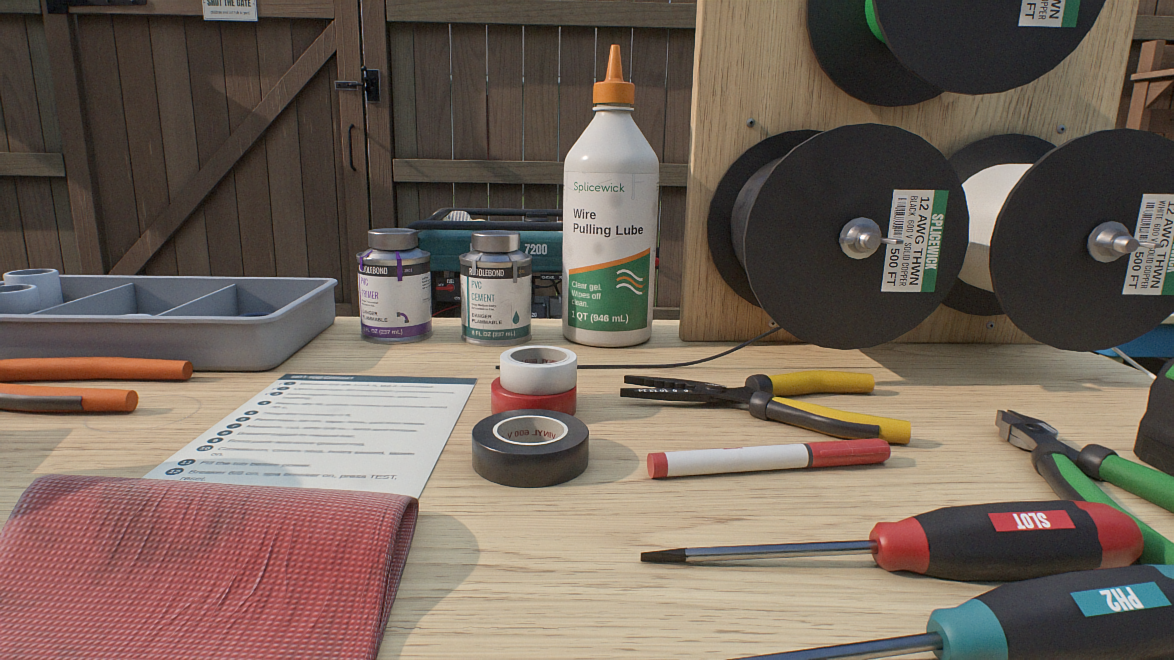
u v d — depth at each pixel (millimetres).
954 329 650
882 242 478
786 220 491
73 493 276
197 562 259
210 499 282
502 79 2695
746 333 645
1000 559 274
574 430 384
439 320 711
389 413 453
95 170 2731
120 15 2594
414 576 280
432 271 2270
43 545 260
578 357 589
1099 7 463
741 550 289
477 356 587
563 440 370
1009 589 237
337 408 460
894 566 282
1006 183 552
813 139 478
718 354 561
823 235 494
